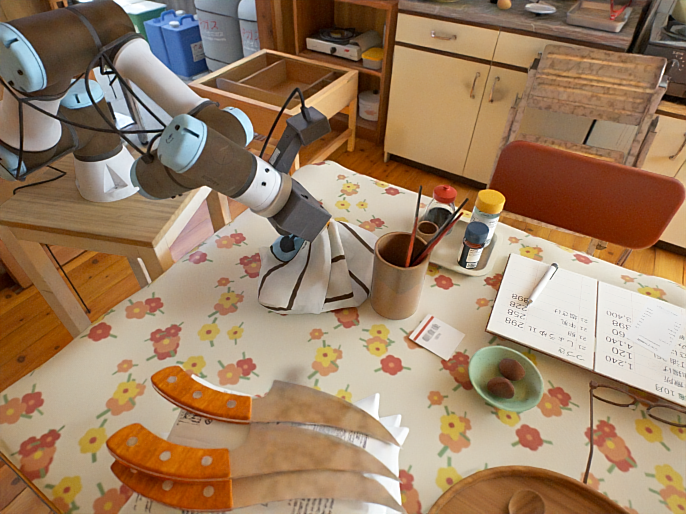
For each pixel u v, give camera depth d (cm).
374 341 63.0
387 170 227.5
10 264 151.9
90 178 80.5
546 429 53.7
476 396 56.8
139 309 65.3
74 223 78.3
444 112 195.7
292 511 36.4
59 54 50.8
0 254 147.7
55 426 52.5
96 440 51.4
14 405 53.9
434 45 180.3
